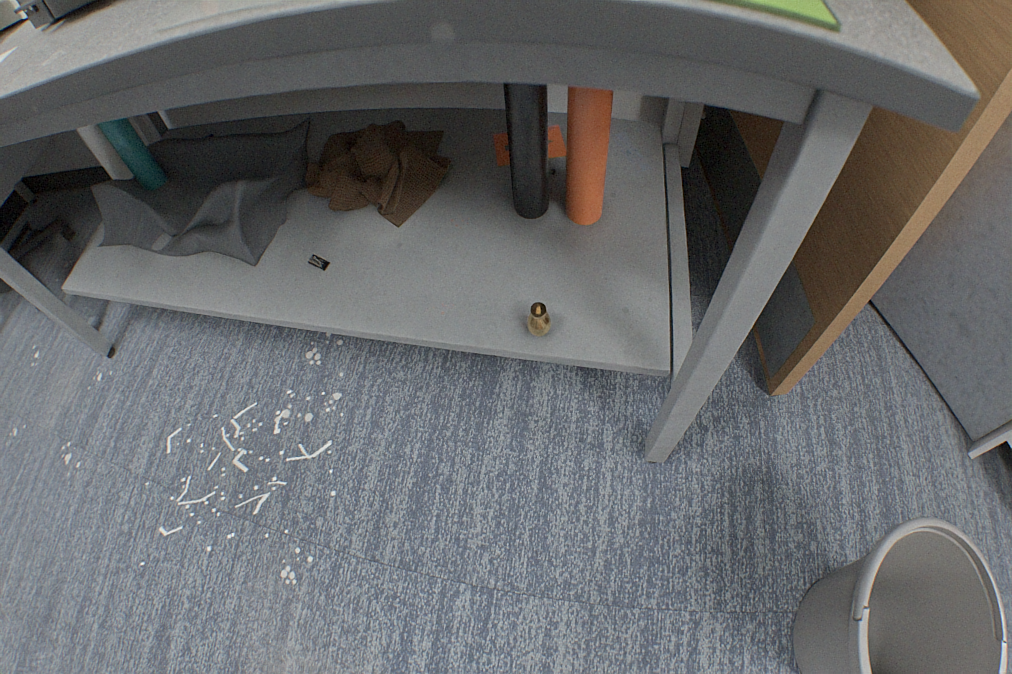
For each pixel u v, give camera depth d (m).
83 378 0.886
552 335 0.676
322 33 0.197
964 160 0.373
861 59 0.171
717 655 0.660
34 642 0.563
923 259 0.806
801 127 0.258
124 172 0.780
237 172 0.867
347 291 0.715
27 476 0.740
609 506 0.789
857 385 0.895
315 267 0.741
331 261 0.747
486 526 0.771
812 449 0.830
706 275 1.032
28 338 0.947
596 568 0.737
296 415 0.862
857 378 0.903
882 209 0.505
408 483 0.804
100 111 0.283
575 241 0.761
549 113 0.938
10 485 0.722
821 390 0.891
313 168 0.808
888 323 0.974
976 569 0.447
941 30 0.352
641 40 0.190
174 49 0.197
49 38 0.265
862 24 0.185
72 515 0.712
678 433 0.679
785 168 0.285
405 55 0.255
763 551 0.741
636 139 0.897
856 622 0.429
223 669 0.614
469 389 0.896
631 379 0.907
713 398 0.886
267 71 0.264
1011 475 0.769
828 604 0.543
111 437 0.813
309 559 0.727
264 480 0.793
